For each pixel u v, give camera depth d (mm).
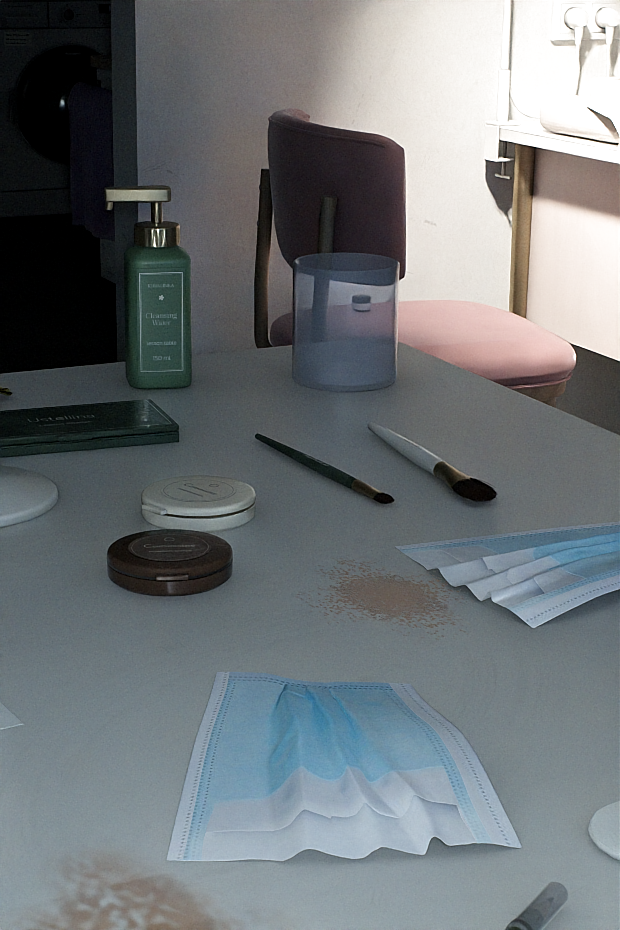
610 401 3660
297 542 1046
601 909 658
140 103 3039
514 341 2827
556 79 3395
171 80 3053
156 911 651
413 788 726
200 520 1056
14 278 5781
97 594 961
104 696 834
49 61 6739
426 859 692
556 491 1148
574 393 3614
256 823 717
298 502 1119
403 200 2641
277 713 809
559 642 904
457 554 1028
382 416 1319
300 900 661
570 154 3195
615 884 675
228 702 827
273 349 1523
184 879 675
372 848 690
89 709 820
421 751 757
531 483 1164
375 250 2666
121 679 853
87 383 1402
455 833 701
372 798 724
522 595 950
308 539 1052
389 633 913
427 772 741
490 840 698
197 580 959
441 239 3377
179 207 3122
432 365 1475
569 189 3211
